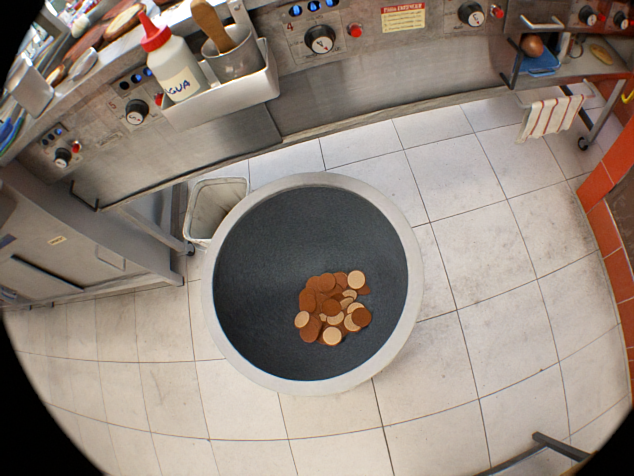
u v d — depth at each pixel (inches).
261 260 36.41
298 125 27.40
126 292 47.91
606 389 27.69
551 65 27.22
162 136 23.39
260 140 27.05
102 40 19.01
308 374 29.43
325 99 25.35
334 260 42.05
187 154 26.16
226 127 24.66
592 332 32.53
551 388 30.88
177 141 24.42
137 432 35.83
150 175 27.11
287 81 22.84
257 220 33.15
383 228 32.66
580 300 35.14
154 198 44.04
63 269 35.93
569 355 32.22
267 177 52.75
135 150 23.70
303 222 37.02
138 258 36.58
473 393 33.50
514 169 45.91
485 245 41.85
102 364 42.12
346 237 38.99
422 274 24.48
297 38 18.03
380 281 39.00
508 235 41.75
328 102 25.72
